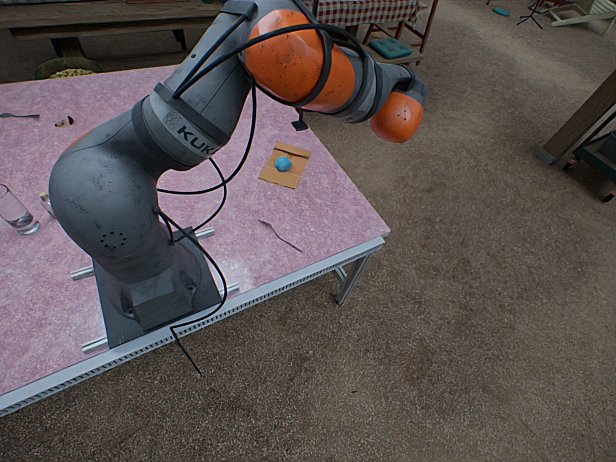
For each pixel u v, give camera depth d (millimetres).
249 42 385
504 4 5457
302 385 1438
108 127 533
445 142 2743
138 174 564
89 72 1675
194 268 870
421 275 1888
